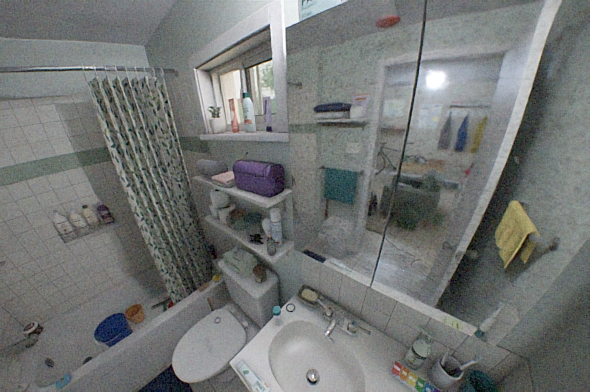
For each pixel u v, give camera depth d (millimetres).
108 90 872
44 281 1157
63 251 1215
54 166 1079
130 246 1563
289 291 1118
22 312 1080
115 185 1374
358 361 626
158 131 1078
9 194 940
